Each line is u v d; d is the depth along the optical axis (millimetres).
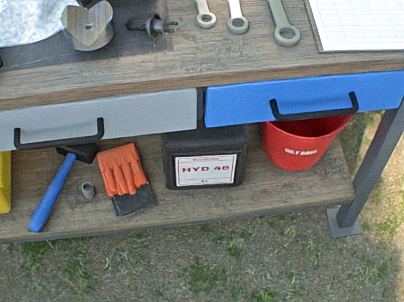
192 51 911
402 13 961
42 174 1411
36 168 1420
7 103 875
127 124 971
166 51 910
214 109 969
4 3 953
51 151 1446
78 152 1394
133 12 955
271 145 1356
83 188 1350
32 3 918
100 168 1406
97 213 1359
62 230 1335
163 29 896
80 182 1401
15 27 928
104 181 1396
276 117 951
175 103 940
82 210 1363
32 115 911
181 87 907
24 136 956
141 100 921
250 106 976
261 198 1384
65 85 875
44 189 1390
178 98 930
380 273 1476
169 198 1382
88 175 1412
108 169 1381
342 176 1417
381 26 942
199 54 908
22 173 1412
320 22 941
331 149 1457
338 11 957
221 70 891
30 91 869
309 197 1386
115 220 1351
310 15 952
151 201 1360
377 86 973
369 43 920
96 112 930
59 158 1435
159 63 898
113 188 1362
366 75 943
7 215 1351
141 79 881
